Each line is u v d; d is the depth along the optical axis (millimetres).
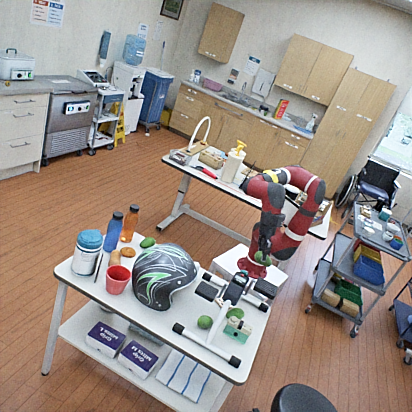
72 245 2878
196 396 1758
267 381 2373
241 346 1555
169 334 1479
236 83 6125
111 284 1521
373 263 3035
